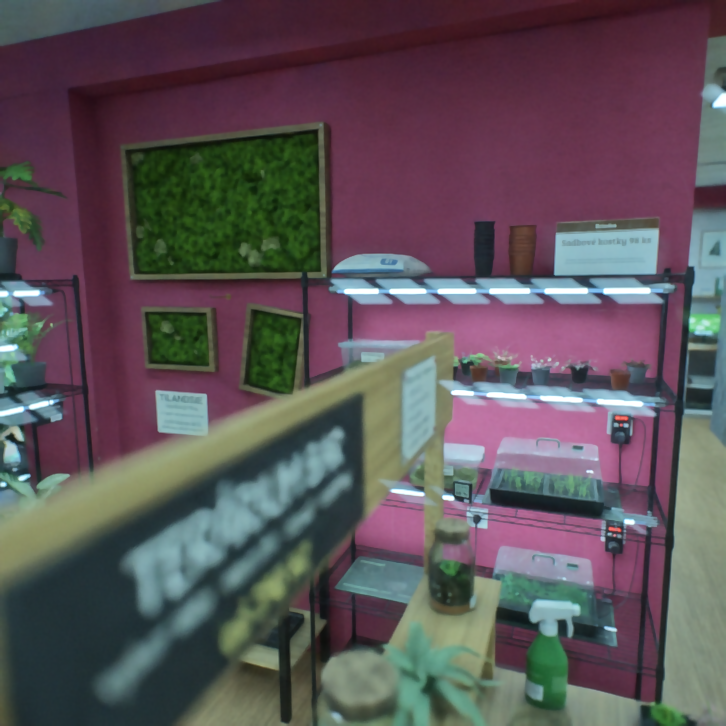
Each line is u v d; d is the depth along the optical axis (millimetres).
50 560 267
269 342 2483
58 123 2595
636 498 2071
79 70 2510
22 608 254
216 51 2260
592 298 2026
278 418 481
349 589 2127
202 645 382
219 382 2656
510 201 2077
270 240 2416
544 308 2089
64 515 280
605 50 1902
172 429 2792
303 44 2128
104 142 2690
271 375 2513
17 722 255
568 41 1937
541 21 1923
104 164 2709
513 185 2066
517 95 2018
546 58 1968
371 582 2174
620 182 1942
